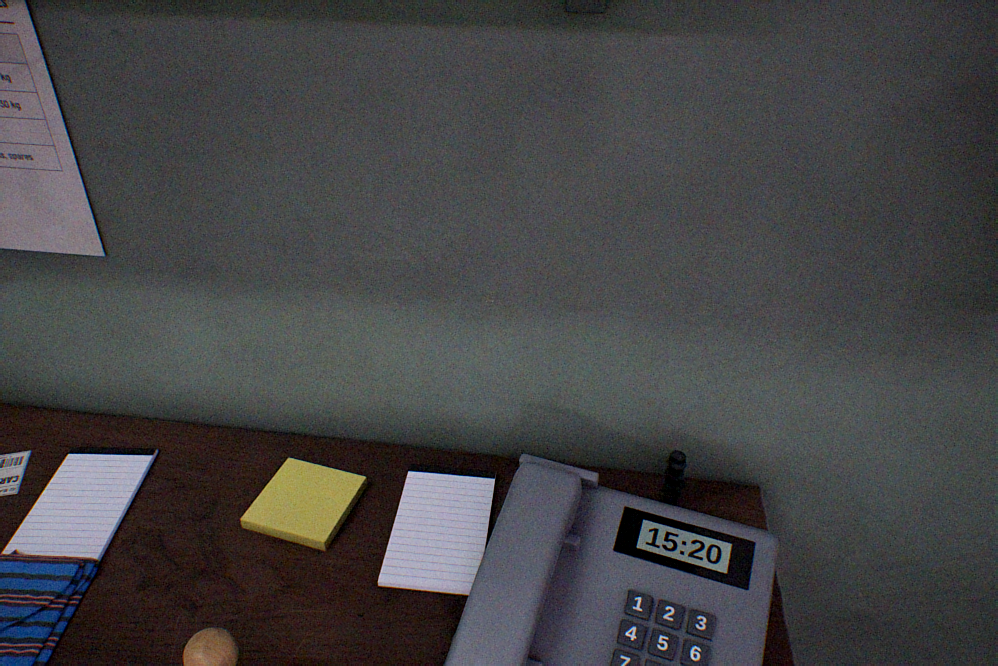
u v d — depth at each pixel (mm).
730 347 618
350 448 725
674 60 506
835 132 515
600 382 657
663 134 533
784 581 754
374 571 611
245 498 675
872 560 720
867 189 532
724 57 500
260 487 685
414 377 687
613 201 565
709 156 537
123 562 620
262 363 706
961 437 631
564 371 657
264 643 561
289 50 542
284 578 606
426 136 561
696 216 562
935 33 474
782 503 700
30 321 722
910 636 768
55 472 702
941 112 498
